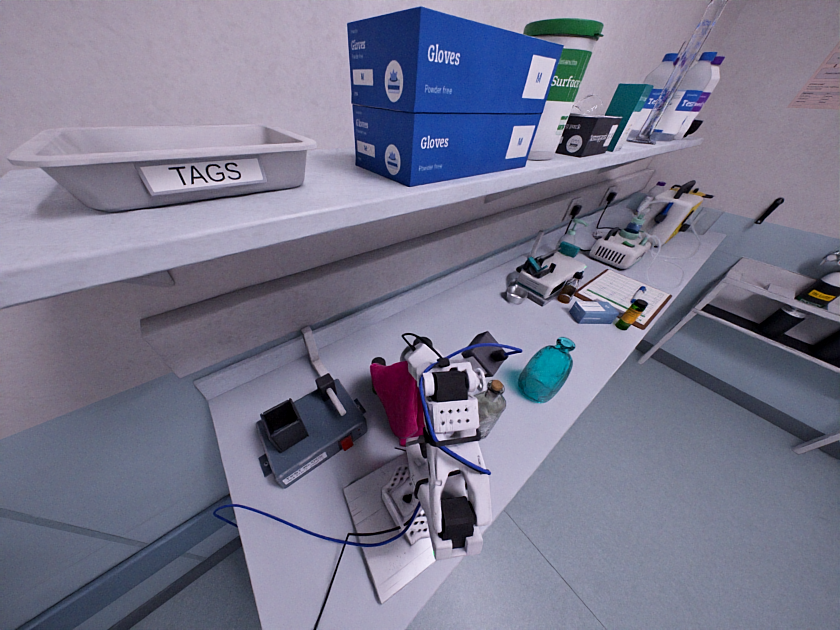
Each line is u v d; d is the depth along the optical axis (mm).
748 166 1297
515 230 900
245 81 337
